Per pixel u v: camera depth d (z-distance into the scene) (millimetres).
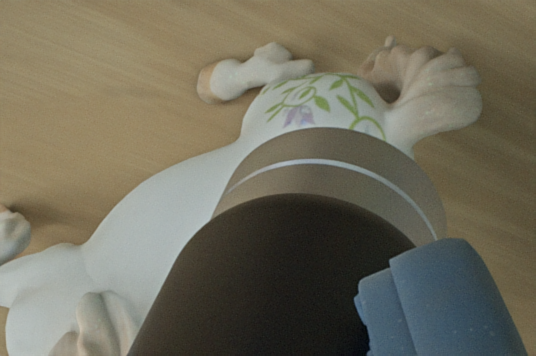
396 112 158
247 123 171
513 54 238
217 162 163
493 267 258
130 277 157
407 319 74
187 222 158
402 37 228
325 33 223
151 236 160
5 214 209
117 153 220
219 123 224
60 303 160
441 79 159
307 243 98
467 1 229
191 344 88
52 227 222
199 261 102
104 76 213
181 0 212
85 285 160
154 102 218
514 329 71
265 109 168
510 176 250
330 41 224
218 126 224
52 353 151
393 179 114
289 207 103
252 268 95
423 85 159
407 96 160
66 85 212
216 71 213
